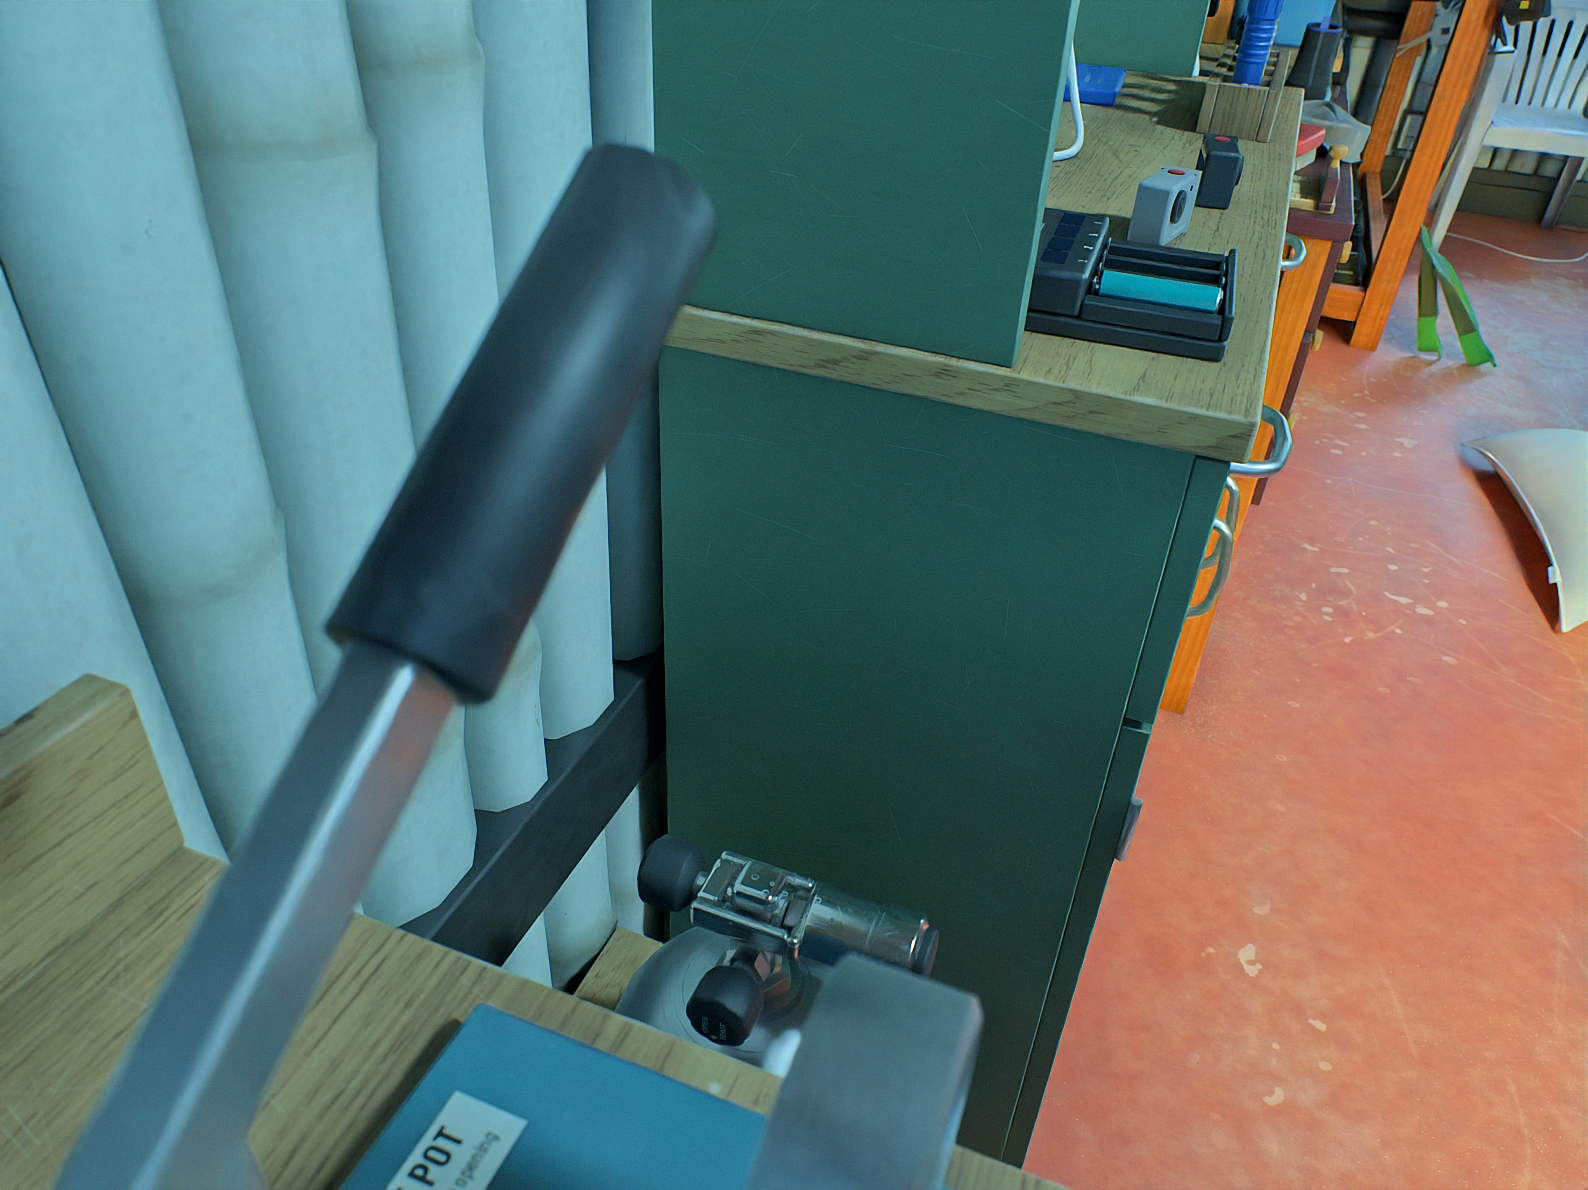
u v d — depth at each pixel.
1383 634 2.091
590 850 0.815
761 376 0.649
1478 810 1.720
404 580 0.154
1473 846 1.657
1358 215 3.695
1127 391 0.576
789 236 0.599
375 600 0.154
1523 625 2.139
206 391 0.398
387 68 0.459
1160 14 1.301
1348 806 1.712
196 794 0.457
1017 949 0.814
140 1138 0.133
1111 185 0.907
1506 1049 1.379
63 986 0.344
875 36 0.533
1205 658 2.001
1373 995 1.433
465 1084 0.310
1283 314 1.496
